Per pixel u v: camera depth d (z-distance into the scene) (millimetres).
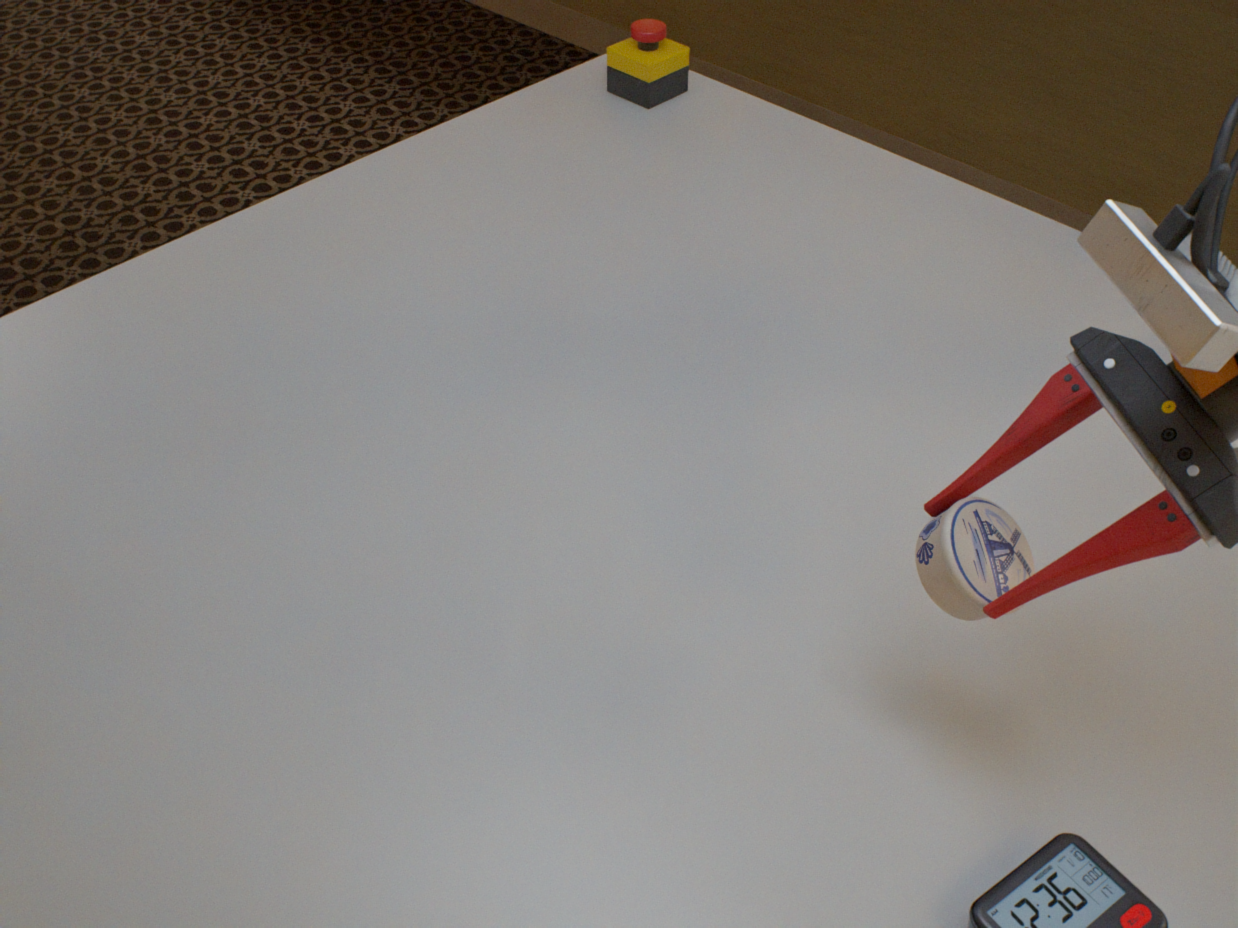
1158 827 691
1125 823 693
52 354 1022
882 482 907
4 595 820
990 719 748
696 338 1039
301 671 774
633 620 807
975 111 2610
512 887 665
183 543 858
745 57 2988
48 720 744
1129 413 623
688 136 1311
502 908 655
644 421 958
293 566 842
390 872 671
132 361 1014
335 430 949
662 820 696
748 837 688
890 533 867
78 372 1003
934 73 2634
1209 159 2299
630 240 1155
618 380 996
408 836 688
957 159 2704
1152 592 826
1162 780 715
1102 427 955
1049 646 791
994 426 955
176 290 1092
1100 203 2509
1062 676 773
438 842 685
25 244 2623
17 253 2597
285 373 1002
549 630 800
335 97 3148
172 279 1106
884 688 766
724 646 791
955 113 2648
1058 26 2380
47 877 666
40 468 916
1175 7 2200
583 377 999
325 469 916
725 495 896
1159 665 779
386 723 745
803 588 828
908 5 2594
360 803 703
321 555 850
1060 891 643
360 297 1084
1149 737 738
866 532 868
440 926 647
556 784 714
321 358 1017
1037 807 702
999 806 702
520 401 976
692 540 862
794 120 1340
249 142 2966
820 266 1123
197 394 982
